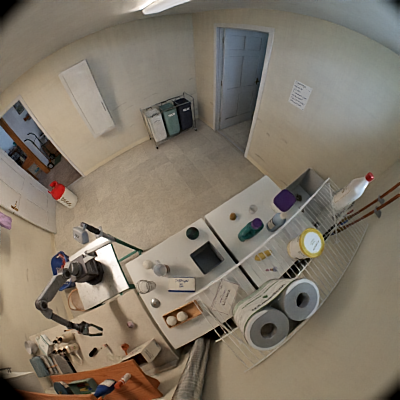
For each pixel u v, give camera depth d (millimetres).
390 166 719
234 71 2091
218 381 333
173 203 2281
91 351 588
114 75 1653
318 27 570
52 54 793
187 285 833
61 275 628
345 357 145
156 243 1983
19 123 1693
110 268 1031
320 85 961
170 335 720
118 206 2266
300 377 182
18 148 2981
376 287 254
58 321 427
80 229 579
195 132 3095
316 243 443
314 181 1527
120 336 721
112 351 642
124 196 2357
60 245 1887
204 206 2249
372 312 195
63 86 1245
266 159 2274
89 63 1265
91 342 649
